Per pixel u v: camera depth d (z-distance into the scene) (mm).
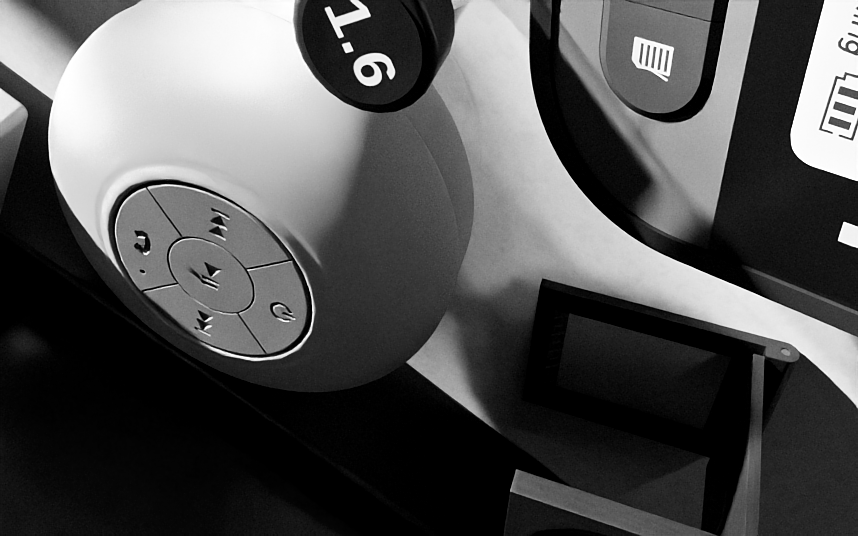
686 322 192
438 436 231
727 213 131
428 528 215
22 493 184
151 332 201
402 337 158
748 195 127
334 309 150
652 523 156
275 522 210
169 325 168
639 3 121
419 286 149
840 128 112
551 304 202
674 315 194
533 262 199
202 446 210
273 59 133
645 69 126
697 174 130
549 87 139
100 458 196
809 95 113
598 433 230
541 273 201
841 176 116
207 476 207
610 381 216
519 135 178
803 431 204
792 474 215
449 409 238
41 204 202
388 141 138
